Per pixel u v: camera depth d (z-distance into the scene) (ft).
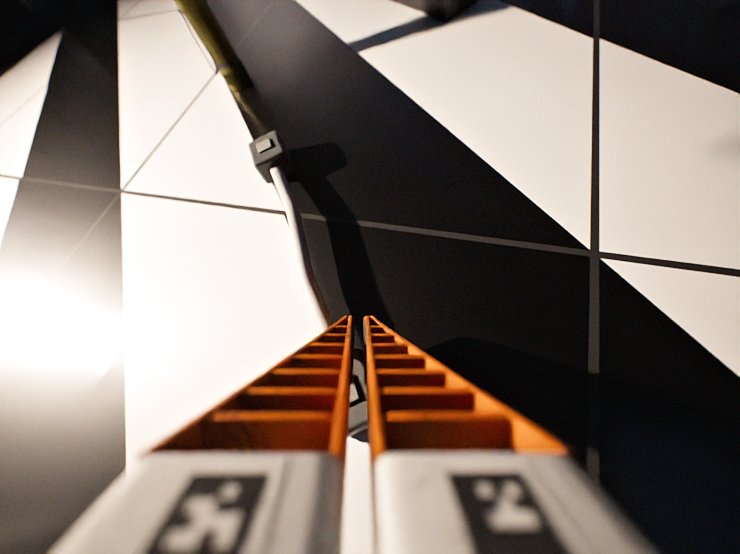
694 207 0.500
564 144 0.623
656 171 0.546
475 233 0.577
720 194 0.499
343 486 0.209
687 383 0.397
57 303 0.780
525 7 0.883
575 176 0.582
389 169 0.712
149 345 0.643
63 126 1.316
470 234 0.579
